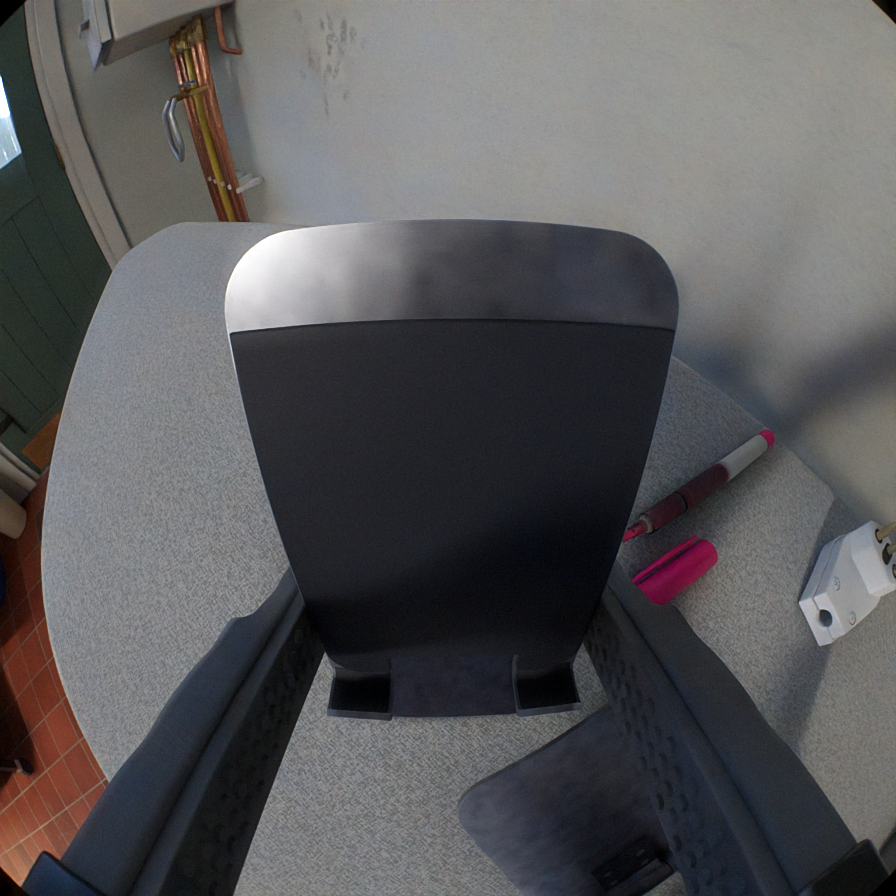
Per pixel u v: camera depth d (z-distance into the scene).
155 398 0.193
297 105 0.530
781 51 0.109
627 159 0.284
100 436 0.179
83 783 0.544
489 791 0.070
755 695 0.113
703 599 0.138
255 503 0.161
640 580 0.144
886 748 0.074
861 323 0.202
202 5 0.322
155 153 0.834
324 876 0.081
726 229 0.261
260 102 0.588
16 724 0.563
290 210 0.819
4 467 0.914
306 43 0.397
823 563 0.132
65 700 0.688
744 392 0.346
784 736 0.100
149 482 0.164
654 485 0.167
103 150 0.679
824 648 0.118
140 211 0.936
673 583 0.131
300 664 0.068
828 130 0.129
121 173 0.787
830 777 0.080
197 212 1.113
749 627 0.130
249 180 0.797
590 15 0.189
